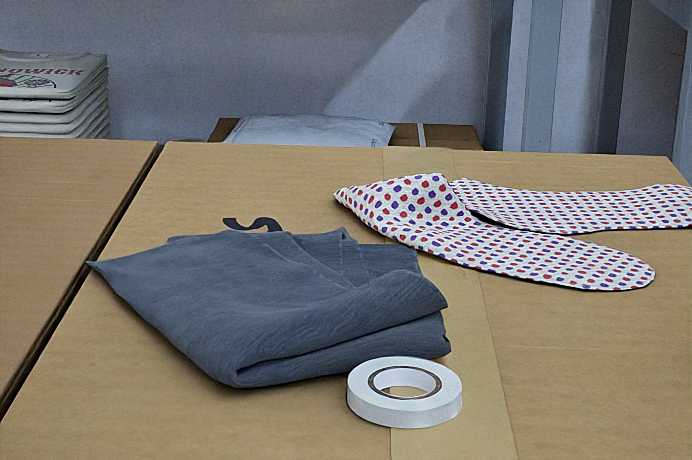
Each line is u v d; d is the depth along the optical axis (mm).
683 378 520
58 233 668
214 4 2692
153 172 779
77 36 2724
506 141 2789
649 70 2725
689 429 477
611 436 470
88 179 762
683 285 620
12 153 811
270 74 2745
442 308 536
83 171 777
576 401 497
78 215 697
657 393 506
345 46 2720
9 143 834
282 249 601
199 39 2720
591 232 692
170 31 2715
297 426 472
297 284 561
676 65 2720
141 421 472
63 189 742
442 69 2733
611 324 571
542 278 616
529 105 1999
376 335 512
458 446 459
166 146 837
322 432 468
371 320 511
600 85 2651
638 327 569
